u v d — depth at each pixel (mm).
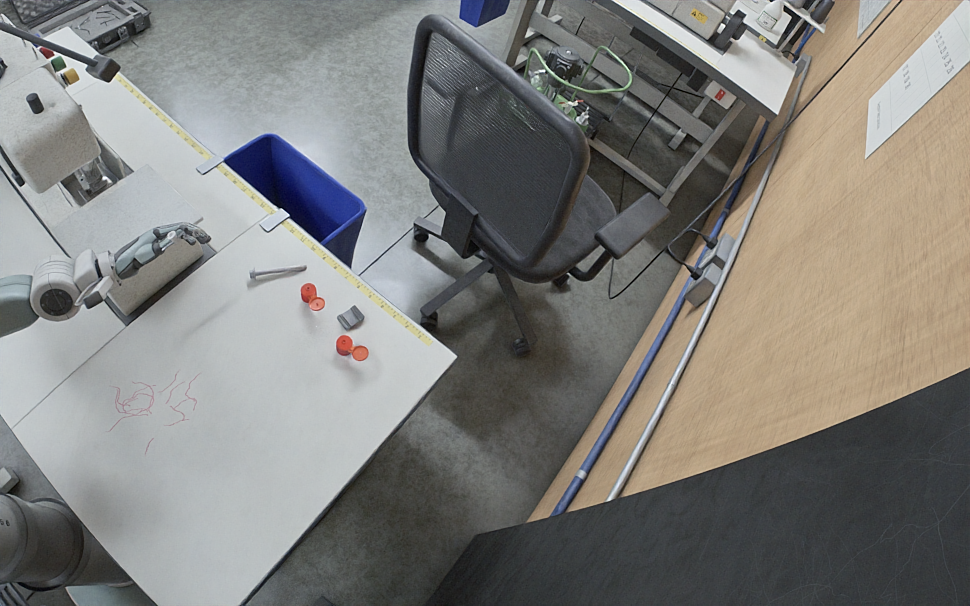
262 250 766
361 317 745
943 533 191
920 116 719
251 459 616
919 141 675
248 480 603
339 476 638
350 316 746
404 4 2505
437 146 1096
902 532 216
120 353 628
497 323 1697
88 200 622
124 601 911
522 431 1535
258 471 612
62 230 590
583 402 1637
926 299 457
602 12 2282
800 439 368
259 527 579
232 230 768
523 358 1659
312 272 771
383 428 685
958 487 200
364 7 2407
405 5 2502
